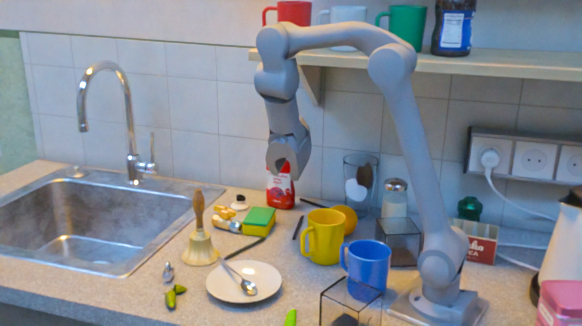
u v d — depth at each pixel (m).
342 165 1.448
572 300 0.871
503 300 1.069
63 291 1.083
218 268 1.127
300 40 0.999
